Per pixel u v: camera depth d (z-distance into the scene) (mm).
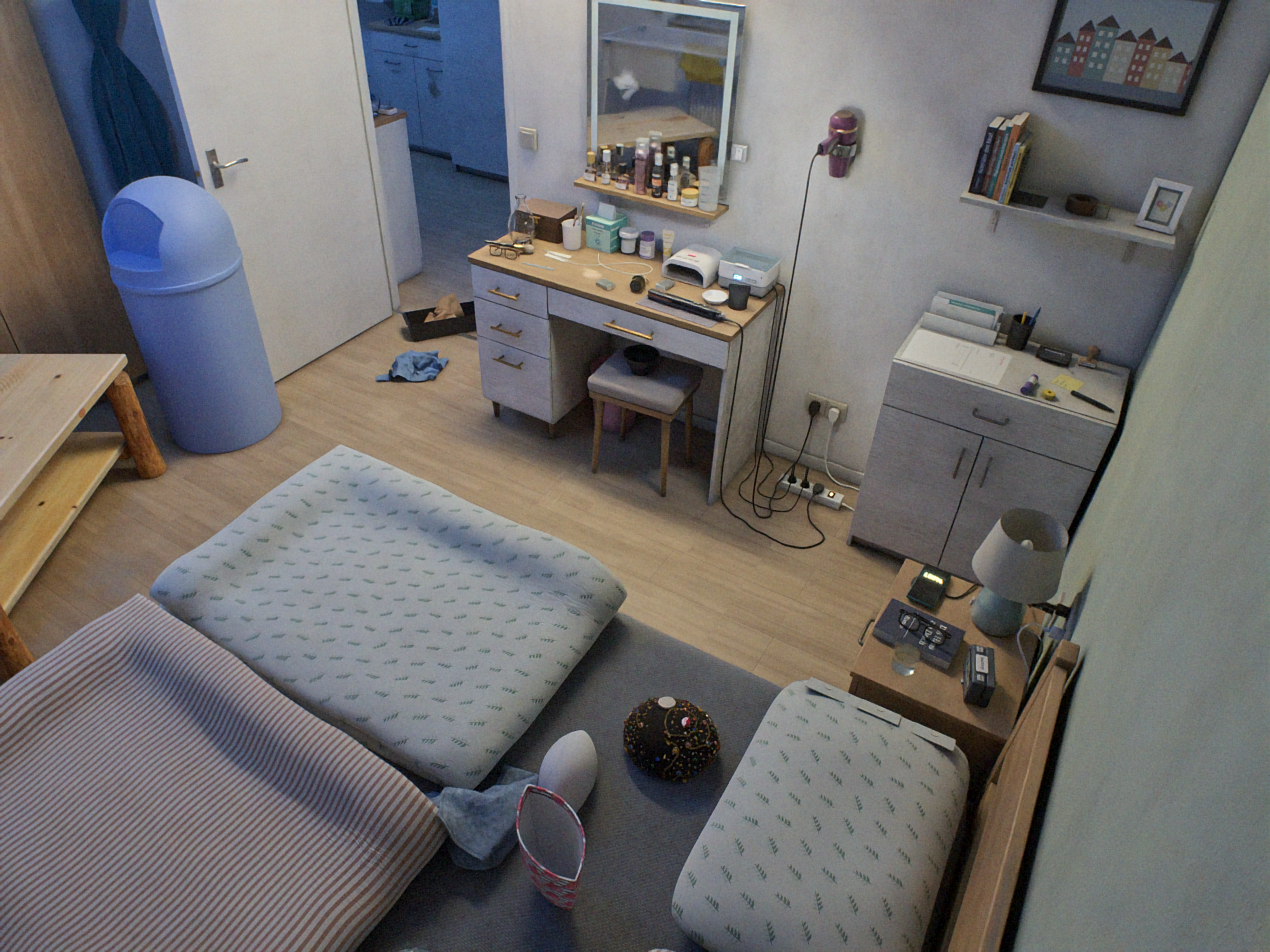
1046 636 2312
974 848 1713
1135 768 958
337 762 1663
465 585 2138
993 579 1957
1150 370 2289
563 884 1469
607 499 3321
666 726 1824
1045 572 1898
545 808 1623
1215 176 2266
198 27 3017
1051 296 2663
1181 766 805
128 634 1906
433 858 1685
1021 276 2679
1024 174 2518
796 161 2866
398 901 1616
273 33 3283
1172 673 962
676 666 2075
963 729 1908
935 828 1623
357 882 1541
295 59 3409
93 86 3712
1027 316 2697
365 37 6676
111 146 3851
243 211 3450
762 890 1510
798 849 1561
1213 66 2143
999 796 1605
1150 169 2339
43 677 1797
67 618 2777
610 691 2015
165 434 3586
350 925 1497
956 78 2477
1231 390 1217
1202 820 699
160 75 4023
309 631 2006
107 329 3632
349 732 1878
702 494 3358
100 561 2987
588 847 1711
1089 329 2654
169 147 4050
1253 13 2044
